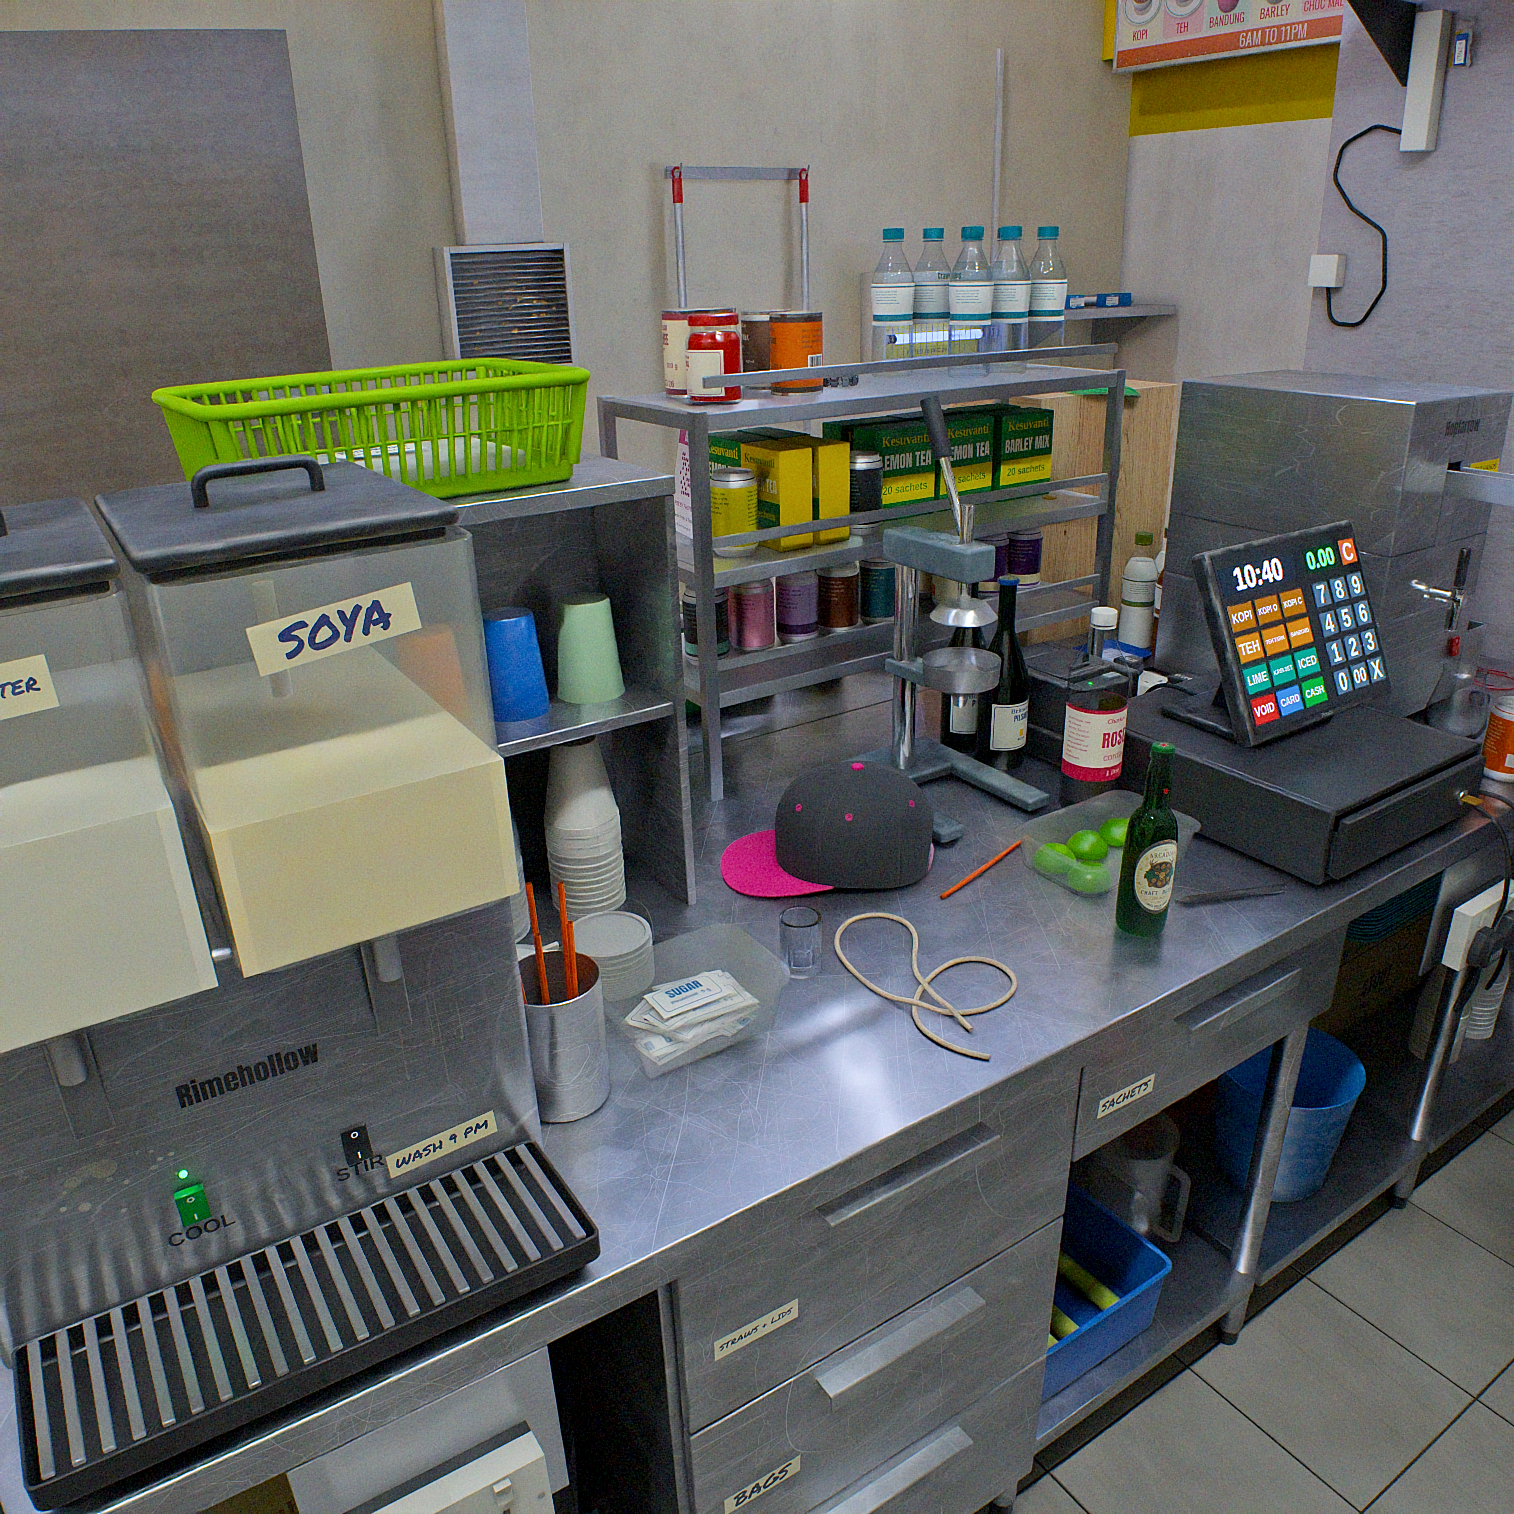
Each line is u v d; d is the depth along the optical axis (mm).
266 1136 836
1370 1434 1616
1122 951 1284
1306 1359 1740
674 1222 940
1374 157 2118
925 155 3382
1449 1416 1632
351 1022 846
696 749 1846
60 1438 735
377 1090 876
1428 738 1538
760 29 2985
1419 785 1433
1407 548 1672
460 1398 847
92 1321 795
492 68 2600
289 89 2302
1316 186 3297
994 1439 1368
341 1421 793
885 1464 1249
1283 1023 1425
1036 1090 1130
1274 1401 1676
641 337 3088
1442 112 1995
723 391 1531
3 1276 759
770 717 1963
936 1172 1072
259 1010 803
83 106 2163
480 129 2631
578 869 1366
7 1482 729
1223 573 1441
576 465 1280
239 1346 777
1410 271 2118
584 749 1327
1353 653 1555
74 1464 694
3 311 2226
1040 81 3519
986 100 3435
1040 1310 1322
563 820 1344
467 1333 843
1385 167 2106
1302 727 1568
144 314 2335
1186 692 1700
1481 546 1798
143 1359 794
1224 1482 1564
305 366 2501
